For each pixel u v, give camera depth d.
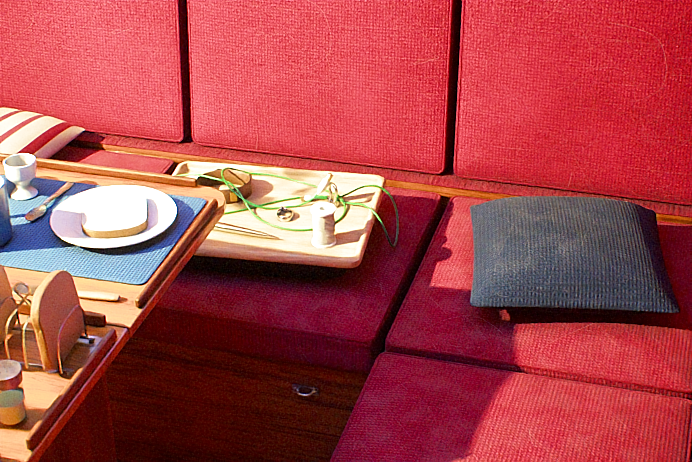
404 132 2.733
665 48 2.511
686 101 2.546
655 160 2.605
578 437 2.023
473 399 2.113
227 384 2.432
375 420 2.080
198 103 2.847
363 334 2.292
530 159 2.681
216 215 2.053
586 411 2.086
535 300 2.255
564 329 2.277
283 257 2.352
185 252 1.952
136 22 2.802
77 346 1.748
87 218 1.995
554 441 2.014
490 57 2.619
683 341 2.257
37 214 2.047
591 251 2.286
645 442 2.022
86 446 1.797
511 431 2.036
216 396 2.454
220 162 2.857
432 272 2.456
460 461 1.975
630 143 2.603
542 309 2.265
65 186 2.122
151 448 2.568
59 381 1.682
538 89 2.610
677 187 2.622
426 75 2.673
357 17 2.655
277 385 2.400
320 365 2.330
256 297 2.381
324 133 2.785
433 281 2.426
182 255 1.944
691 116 2.556
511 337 2.266
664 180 2.622
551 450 1.995
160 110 2.876
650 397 2.130
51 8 2.838
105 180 2.150
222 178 2.536
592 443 2.010
